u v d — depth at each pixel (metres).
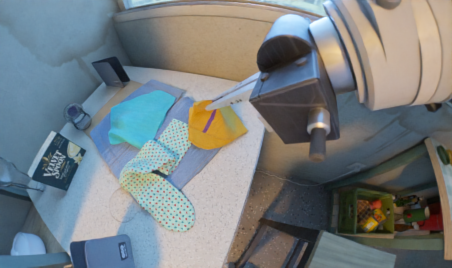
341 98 0.356
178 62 0.449
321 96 0.056
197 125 0.222
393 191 0.739
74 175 0.215
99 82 0.399
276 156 0.817
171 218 0.190
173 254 0.161
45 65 0.202
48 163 0.156
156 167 0.212
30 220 0.158
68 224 0.156
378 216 0.595
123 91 0.350
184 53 0.410
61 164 0.184
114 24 0.353
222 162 0.248
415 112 0.252
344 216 0.665
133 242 0.164
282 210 0.901
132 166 0.202
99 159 0.241
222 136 0.240
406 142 0.352
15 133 0.155
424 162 0.369
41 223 0.166
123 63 0.473
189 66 0.452
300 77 0.058
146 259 0.151
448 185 0.153
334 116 0.064
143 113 0.275
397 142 0.376
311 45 0.064
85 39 0.288
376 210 0.636
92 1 0.243
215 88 0.354
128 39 0.404
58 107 0.274
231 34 0.319
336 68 0.068
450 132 0.199
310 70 0.056
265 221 0.726
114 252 0.122
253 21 0.275
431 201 0.561
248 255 0.641
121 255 0.130
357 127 0.416
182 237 0.177
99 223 0.172
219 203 0.209
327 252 0.225
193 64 0.440
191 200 0.211
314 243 0.257
